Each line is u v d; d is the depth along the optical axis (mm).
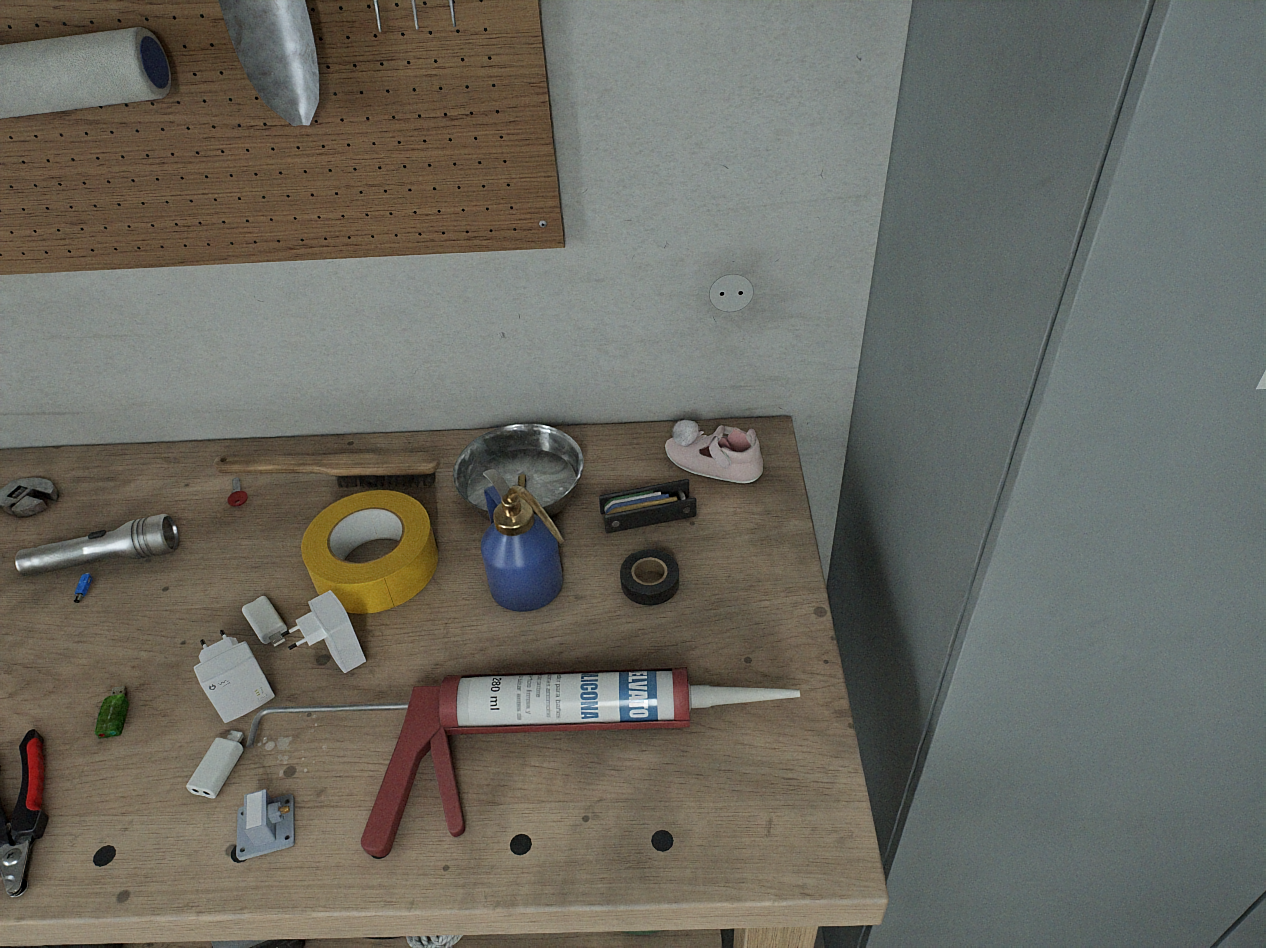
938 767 929
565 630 965
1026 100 611
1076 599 750
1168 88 472
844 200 994
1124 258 538
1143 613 762
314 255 1011
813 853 786
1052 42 569
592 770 851
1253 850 1057
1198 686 834
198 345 1119
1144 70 470
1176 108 479
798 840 795
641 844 799
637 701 848
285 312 1087
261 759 876
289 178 951
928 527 872
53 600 1030
